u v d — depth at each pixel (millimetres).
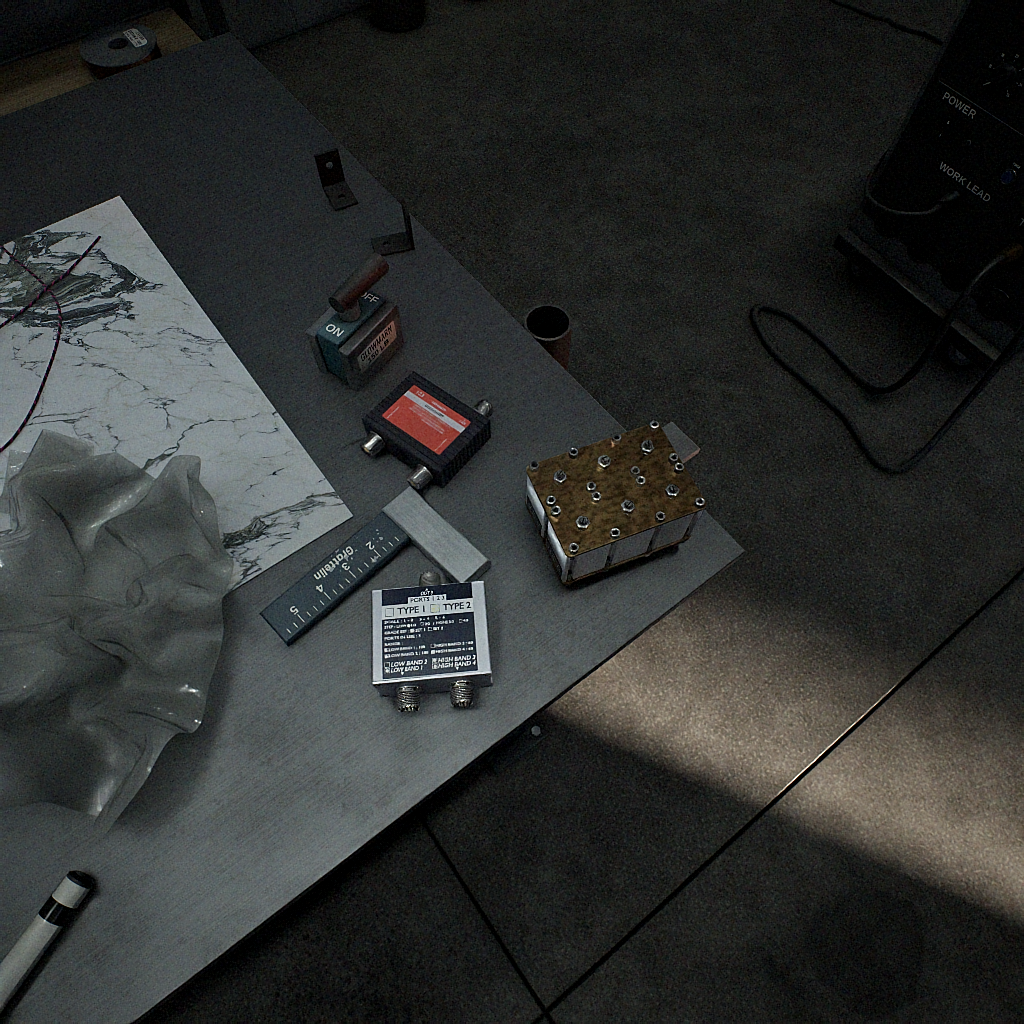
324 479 589
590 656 522
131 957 433
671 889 1213
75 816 470
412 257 711
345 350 591
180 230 728
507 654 522
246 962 1162
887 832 1255
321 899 1204
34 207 744
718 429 1654
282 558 556
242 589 545
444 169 2079
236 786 479
